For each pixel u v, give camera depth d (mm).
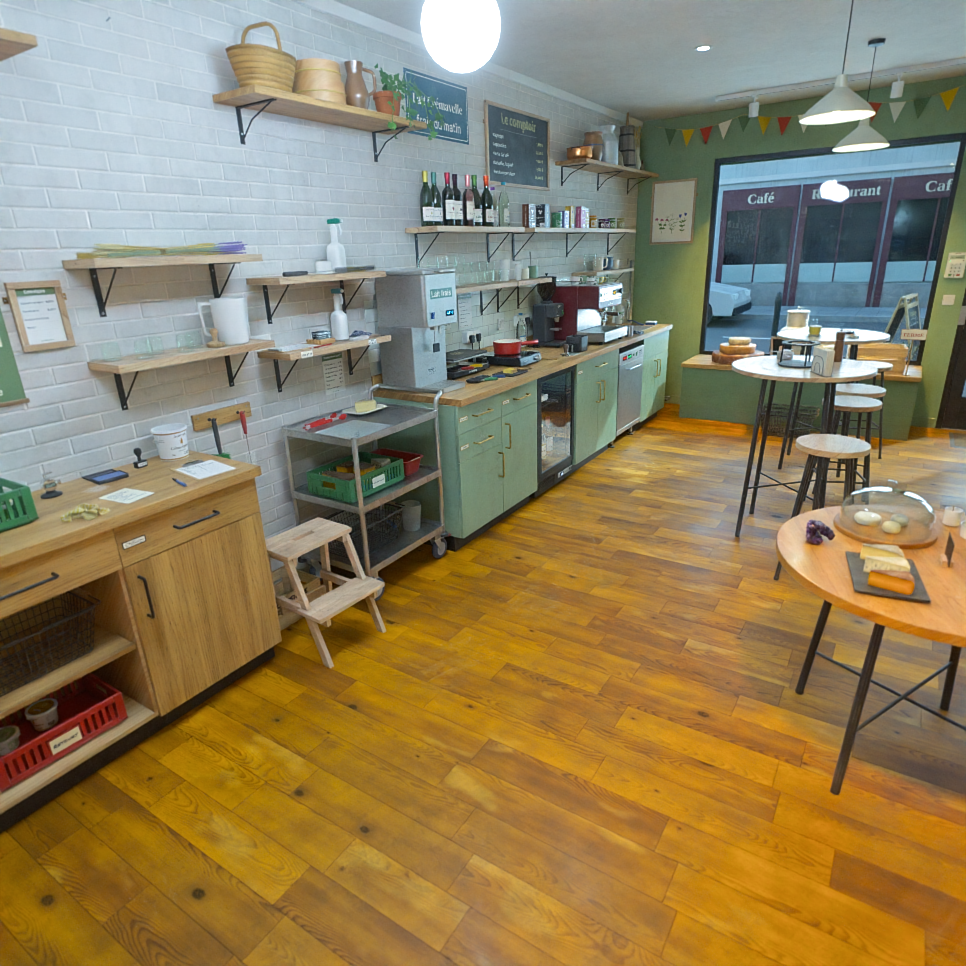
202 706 2534
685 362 6300
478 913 1703
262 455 3139
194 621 2384
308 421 3268
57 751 2110
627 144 5740
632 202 6490
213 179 2698
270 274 3010
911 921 1645
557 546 3774
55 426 2342
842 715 2358
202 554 2367
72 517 2054
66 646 2235
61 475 2385
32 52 2105
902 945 1590
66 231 2270
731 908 1692
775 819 1946
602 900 1725
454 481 3585
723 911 1685
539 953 1602
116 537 2087
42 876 1855
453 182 3877
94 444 2467
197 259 2465
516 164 4588
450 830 1950
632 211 6527
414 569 3565
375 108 3393
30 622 2367
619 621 2998
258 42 2771
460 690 2569
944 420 5731
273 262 3013
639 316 6943
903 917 1655
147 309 2554
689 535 3852
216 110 2661
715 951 1592
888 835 1882
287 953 1624
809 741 2242
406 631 2983
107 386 2472
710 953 1587
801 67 4555
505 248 4661
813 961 1562
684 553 3631
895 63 4551
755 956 1577
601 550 3704
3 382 2178
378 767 2199
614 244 6283
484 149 4255
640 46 3925
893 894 1713
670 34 3722
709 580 3331
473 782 2122
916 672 2575
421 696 2542
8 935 1695
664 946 1607
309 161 3093
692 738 2275
